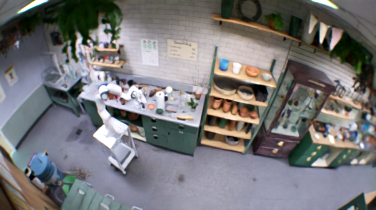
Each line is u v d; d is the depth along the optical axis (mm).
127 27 2322
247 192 2304
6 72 1800
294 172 2510
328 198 1892
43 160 1362
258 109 2563
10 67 1900
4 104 1839
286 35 1572
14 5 491
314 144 2080
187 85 2737
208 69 2472
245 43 2055
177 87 2817
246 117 2405
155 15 2113
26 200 645
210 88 2145
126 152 2458
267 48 1996
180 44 2309
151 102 2558
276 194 2216
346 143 1920
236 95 2222
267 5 1633
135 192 2246
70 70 2913
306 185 2245
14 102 2164
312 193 2084
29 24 1677
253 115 2352
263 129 2632
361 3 195
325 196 1949
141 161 2697
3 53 1592
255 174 2560
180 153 2888
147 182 2405
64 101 3287
